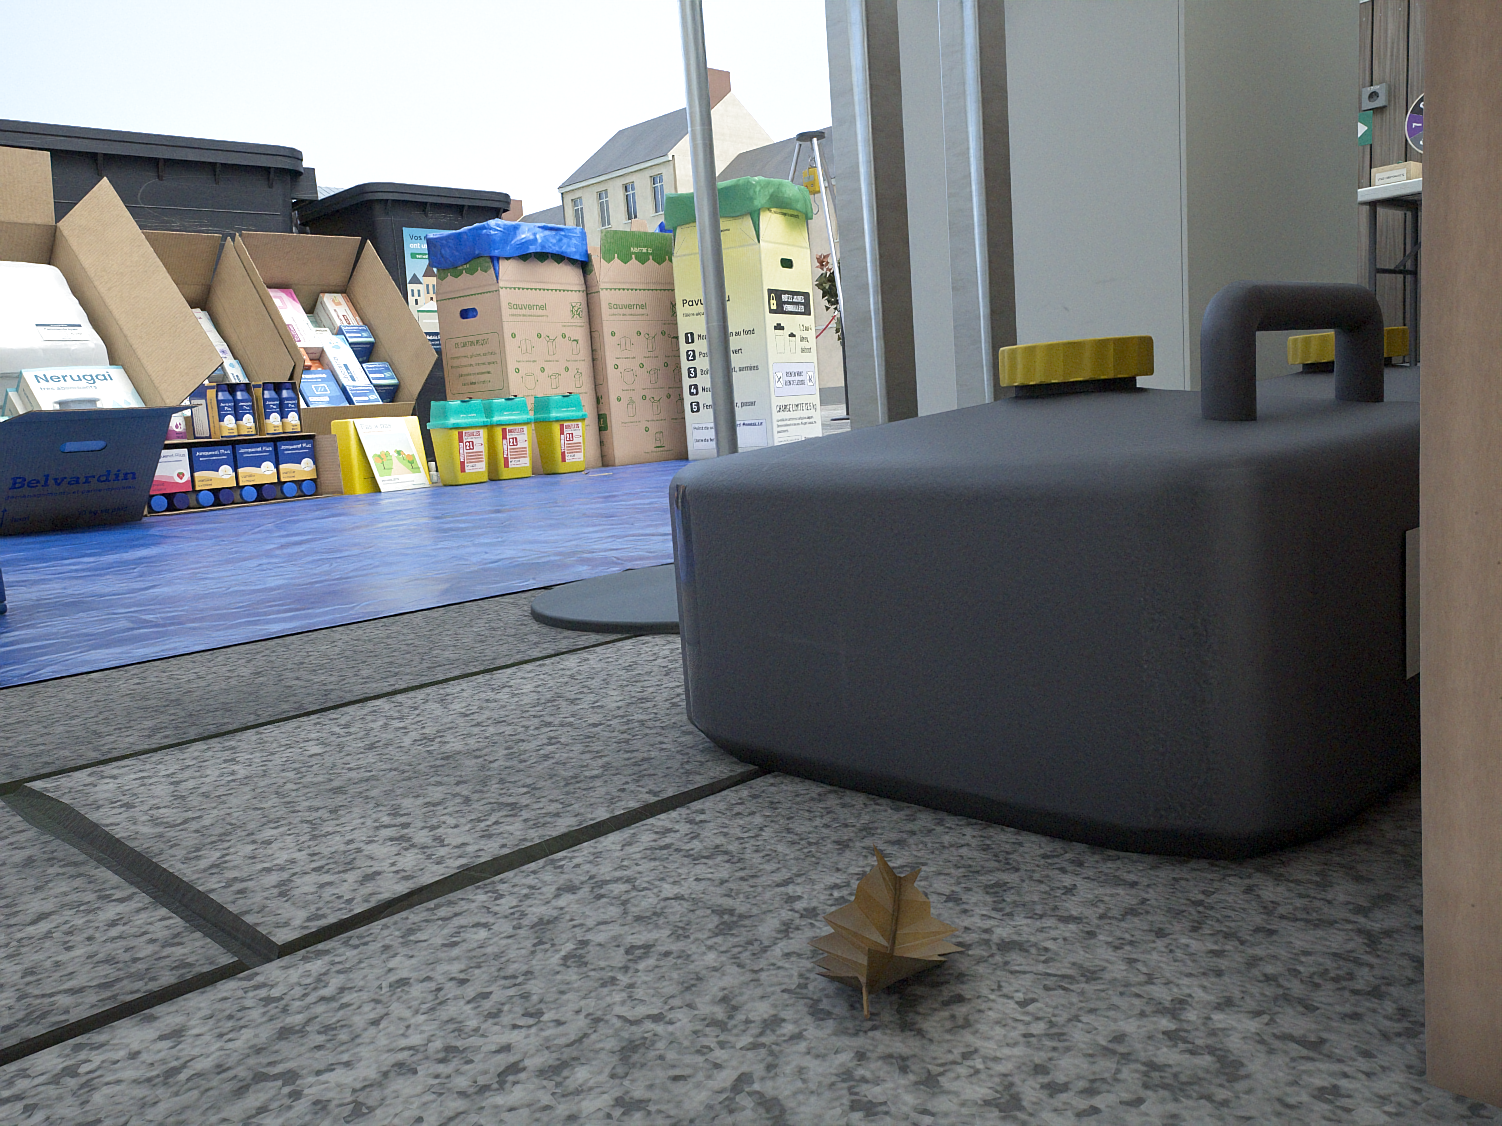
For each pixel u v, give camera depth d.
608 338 3.714
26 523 2.451
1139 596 0.367
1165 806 0.373
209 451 2.898
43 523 2.477
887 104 0.700
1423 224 0.235
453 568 1.309
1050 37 1.203
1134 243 1.170
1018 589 0.392
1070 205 1.212
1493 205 0.226
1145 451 0.371
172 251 3.401
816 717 0.467
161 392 2.475
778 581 0.471
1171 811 0.372
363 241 4.201
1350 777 0.383
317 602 1.118
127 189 3.751
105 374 2.531
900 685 0.434
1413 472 0.406
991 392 0.789
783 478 0.464
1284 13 1.251
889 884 0.346
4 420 2.228
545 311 3.596
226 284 3.488
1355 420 0.424
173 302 2.516
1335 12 1.340
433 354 3.501
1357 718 0.384
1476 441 0.233
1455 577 0.239
